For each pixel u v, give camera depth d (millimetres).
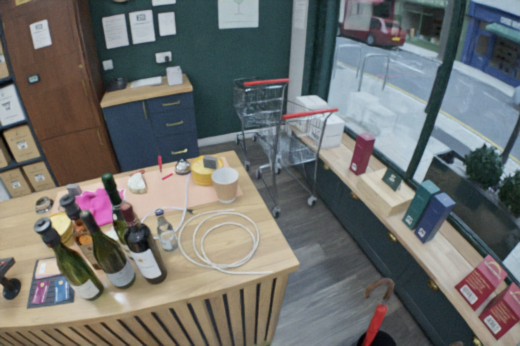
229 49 2552
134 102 2064
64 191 1044
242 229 899
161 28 2184
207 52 2494
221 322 896
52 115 1844
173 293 695
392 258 1522
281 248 833
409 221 1429
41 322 562
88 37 1789
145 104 2111
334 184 2039
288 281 1700
